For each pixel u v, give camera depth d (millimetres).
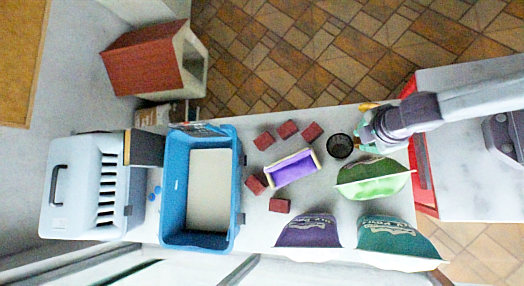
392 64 1519
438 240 1288
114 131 1259
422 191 1165
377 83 1530
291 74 1738
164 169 945
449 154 756
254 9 1943
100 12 1737
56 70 1436
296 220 713
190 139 1048
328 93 1624
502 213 690
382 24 1583
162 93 1832
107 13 1791
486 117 735
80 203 858
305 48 1736
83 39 1605
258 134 983
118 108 1827
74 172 896
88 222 853
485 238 1225
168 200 938
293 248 604
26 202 1258
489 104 255
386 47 1549
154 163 1000
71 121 1498
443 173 753
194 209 986
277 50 1809
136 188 1051
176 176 984
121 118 1846
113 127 1775
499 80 251
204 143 1058
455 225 1275
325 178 866
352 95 1569
